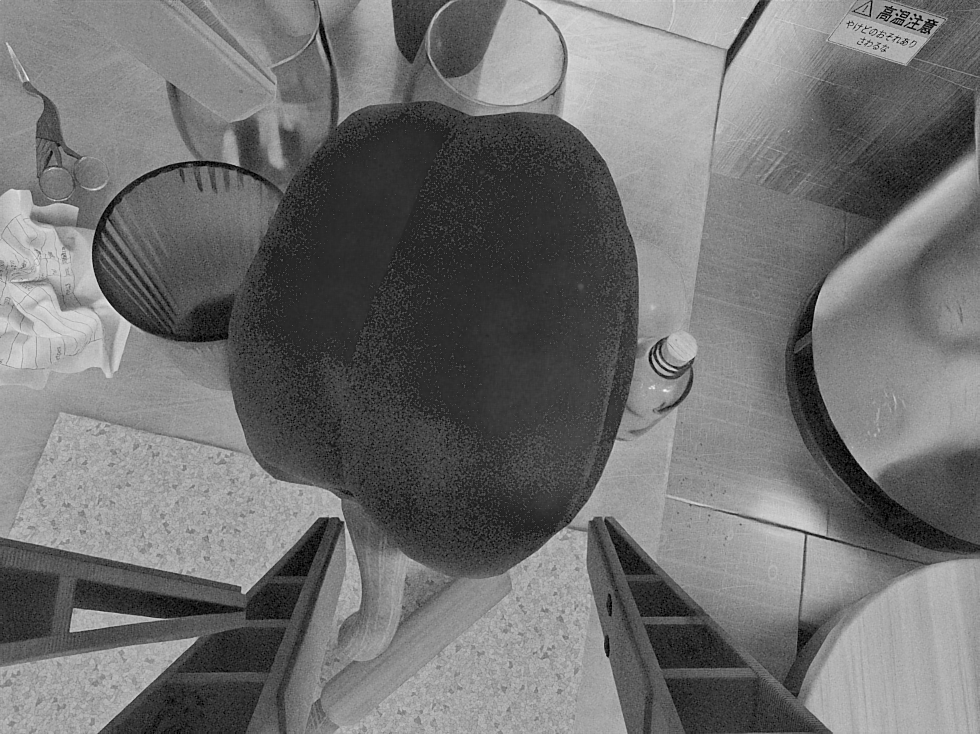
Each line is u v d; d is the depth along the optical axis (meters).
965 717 0.498
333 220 0.136
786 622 0.608
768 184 0.739
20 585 0.089
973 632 0.518
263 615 0.138
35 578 0.087
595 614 0.448
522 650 0.430
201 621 0.101
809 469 0.655
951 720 0.496
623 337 0.157
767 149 0.699
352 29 0.555
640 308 0.449
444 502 0.122
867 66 0.600
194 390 0.453
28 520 0.412
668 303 0.454
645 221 0.541
